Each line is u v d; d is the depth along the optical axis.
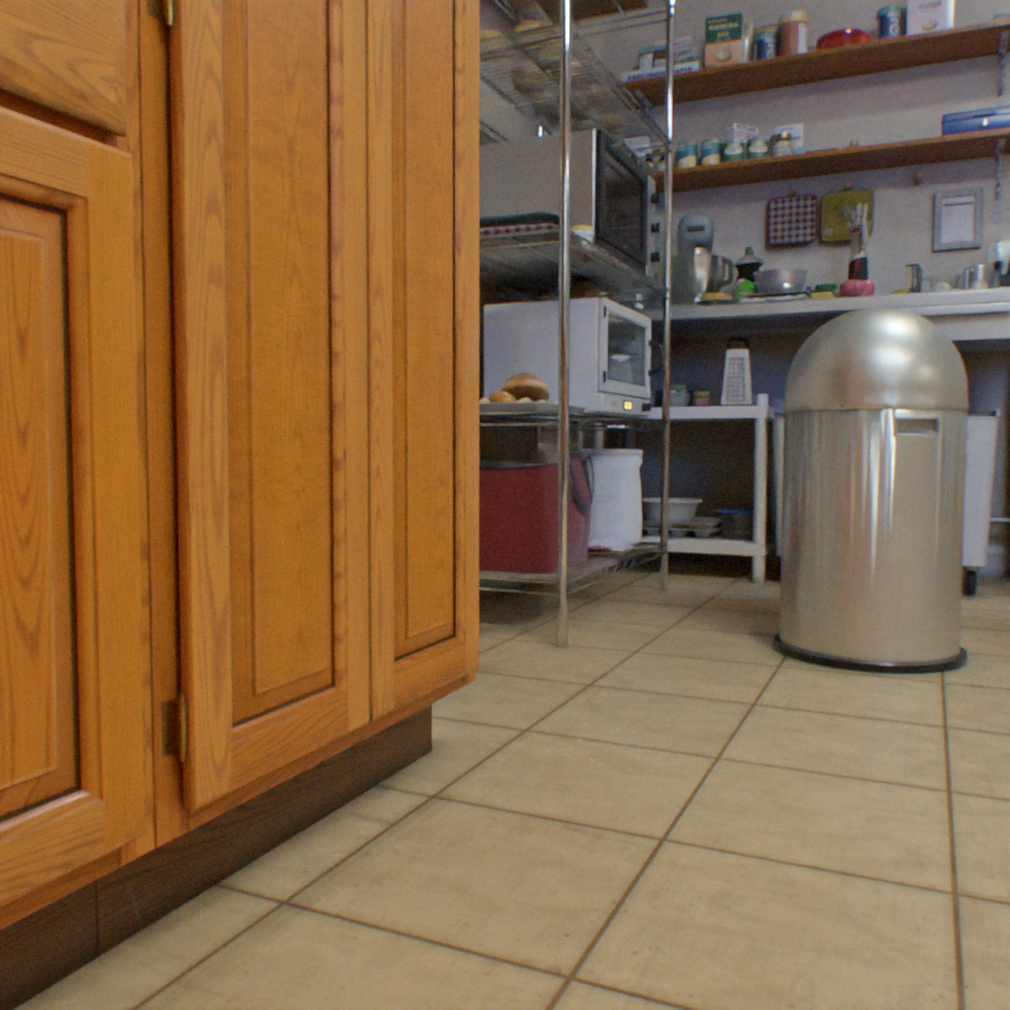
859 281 2.779
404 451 1.105
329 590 0.983
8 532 0.627
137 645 0.731
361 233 1.002
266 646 0.877
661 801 1.180
